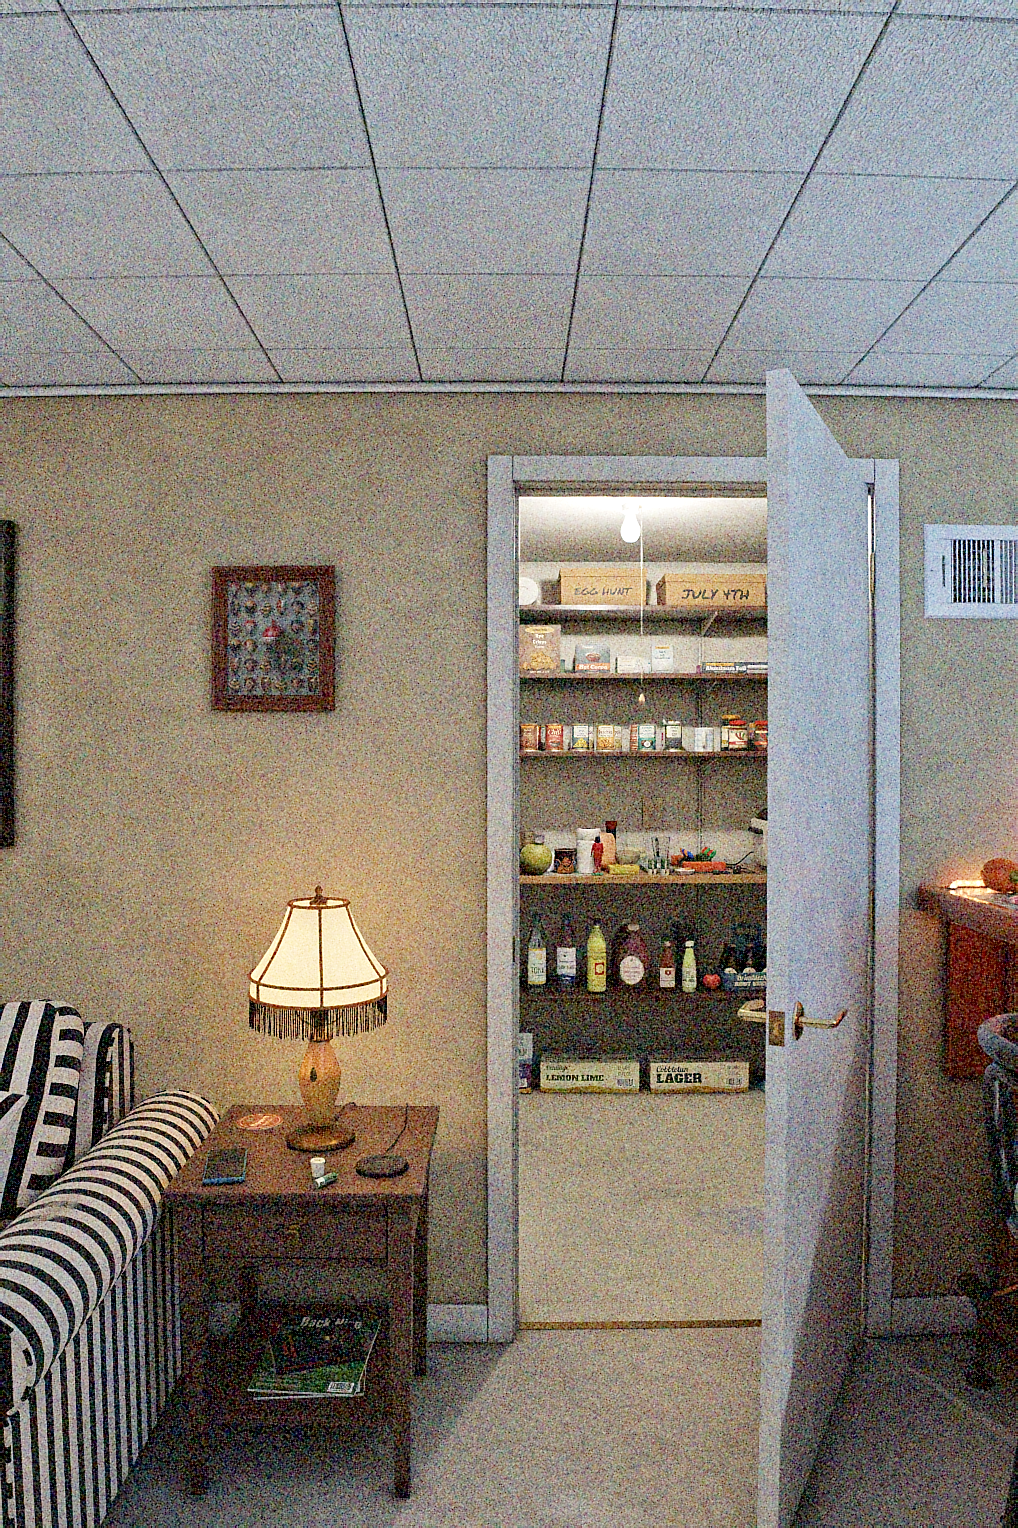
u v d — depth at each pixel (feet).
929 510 7.707
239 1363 6.553
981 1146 7.744
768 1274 5.410
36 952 7.689
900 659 7.713
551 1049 14.689
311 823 7.695
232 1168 6.143
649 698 14.662
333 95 4.263
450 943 7.708
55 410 7.661
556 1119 12.653
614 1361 7.442
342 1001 6.356
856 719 7.193
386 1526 5.750
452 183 4.957
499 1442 6.518
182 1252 5.945
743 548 13.668
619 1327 7.890
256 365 7.286
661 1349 7.595
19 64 4.002
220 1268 7.715
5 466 7.662
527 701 14.651
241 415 7.670
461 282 6.023
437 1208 7.722
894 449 7.702
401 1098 7.714
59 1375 4.932
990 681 7.719
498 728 7.653
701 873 13.343
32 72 4.055
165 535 7.673
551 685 14.652
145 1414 6.115
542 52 3.996
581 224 5.348
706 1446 6.462
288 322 6.564
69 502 7.667
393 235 5.463
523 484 7.703
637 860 13.630
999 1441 6.427
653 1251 9.175
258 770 7.690
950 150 4.610
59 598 7.671
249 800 7.691
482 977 7.711
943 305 6.260
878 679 7.667
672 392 7.651
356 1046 7.709
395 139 4.584
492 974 7.666
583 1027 14.690
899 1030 7.734
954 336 6.724
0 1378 4.393
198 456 7.670
